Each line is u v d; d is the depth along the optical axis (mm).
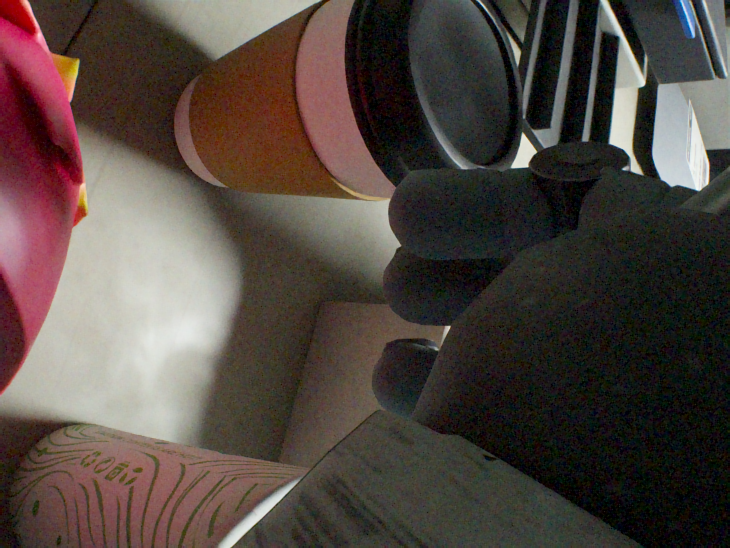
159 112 205
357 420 233
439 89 146
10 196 74
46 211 83
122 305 197
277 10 243
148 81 201
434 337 226
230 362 232
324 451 237
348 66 139
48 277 88
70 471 145
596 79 350
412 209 88
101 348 191
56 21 172
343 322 256
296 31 156
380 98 139
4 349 90
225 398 230
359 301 287
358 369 242
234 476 120
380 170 152
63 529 128
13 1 89
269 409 247
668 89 639
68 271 182
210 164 198
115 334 195
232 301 232
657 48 358
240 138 177
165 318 210
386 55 135
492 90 166
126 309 198
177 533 105
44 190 82
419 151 144
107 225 192
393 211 91
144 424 203
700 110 776
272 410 248
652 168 668
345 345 250
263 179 187
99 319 190
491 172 86
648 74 670
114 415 194
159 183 207
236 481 117
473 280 98
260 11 236
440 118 146
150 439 161
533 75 282
